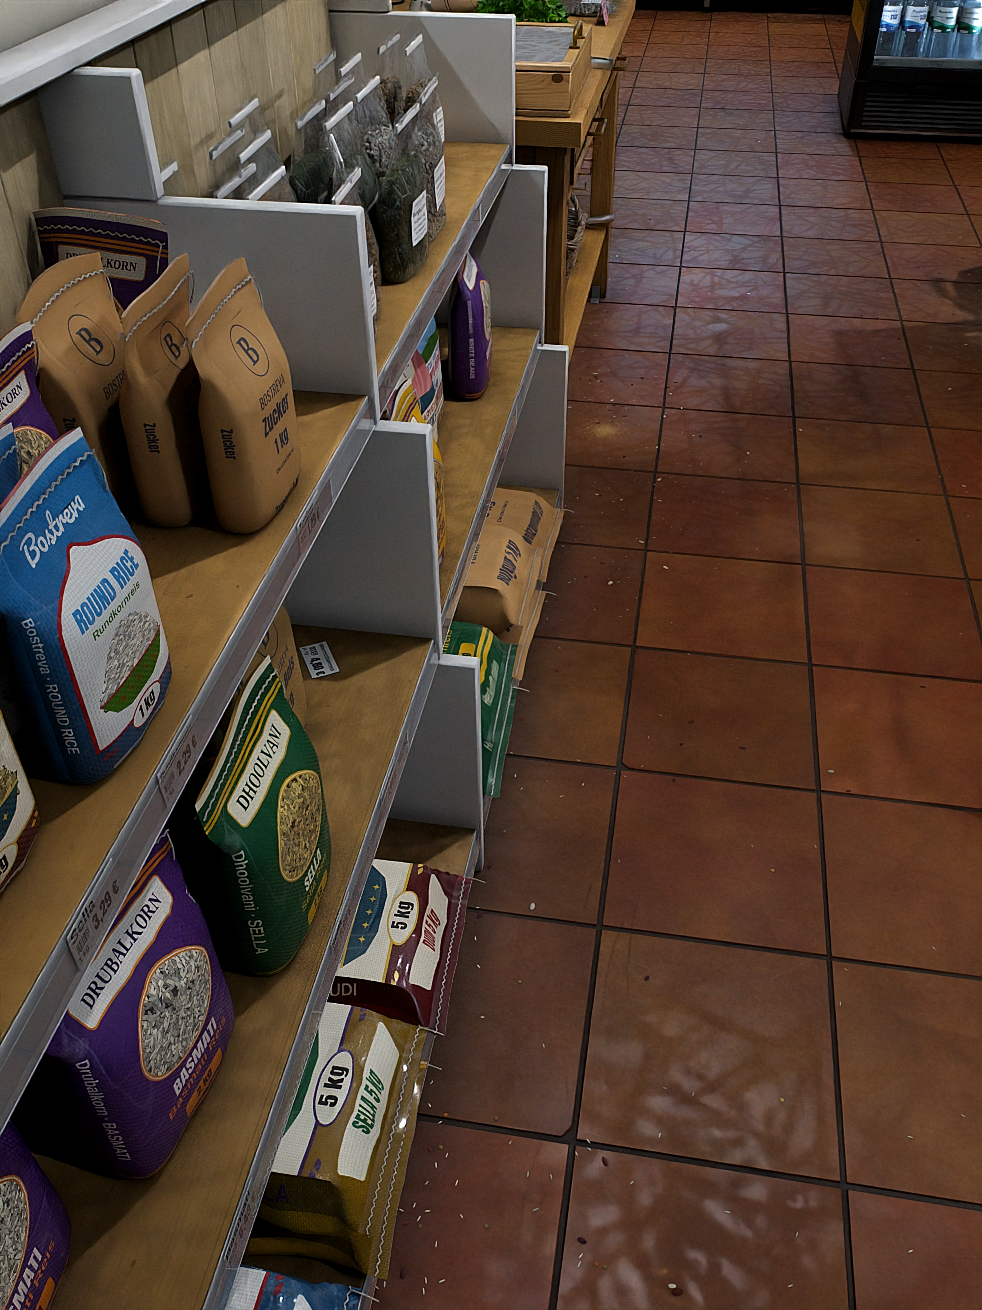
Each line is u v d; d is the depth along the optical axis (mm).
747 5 6921
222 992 970
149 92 1327
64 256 1124
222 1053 983
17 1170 781
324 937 1104
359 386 1249
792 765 1925
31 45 1083
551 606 2276
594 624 2229
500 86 1944
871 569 2368
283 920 1030
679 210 4114
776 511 2544
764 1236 1327
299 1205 1115
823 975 1603
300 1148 1126
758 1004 1567
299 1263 1212
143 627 804
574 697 2063
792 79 5608
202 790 908
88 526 758
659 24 6644
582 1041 1526
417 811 1683
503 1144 1415
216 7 1481
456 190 1802
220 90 1519
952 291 3517
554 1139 1422
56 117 1117
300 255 1165
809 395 2981
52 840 756
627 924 1673
